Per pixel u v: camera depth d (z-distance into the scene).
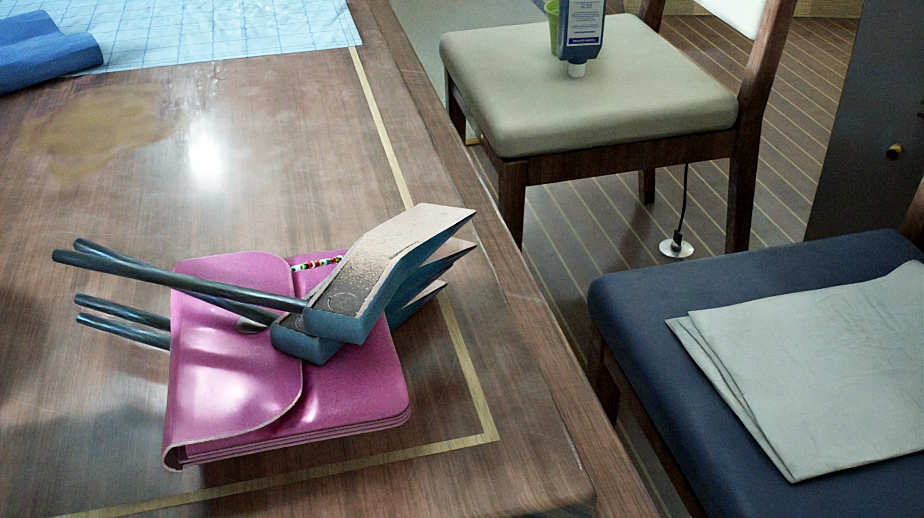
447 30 2.880
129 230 0.545
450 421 0.401
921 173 1.151
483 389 0.418
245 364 0.366
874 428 0.742
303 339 0.359
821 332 0.848
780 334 0.846
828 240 1.003
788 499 0.692
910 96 1.115
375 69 0.758
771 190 1.976
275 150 0.632
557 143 1.296
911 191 1.173
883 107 1.147
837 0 2.895
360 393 0.357
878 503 0.686
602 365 1.004
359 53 0.790
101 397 0.419
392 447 0.388
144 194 0.582
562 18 1.348
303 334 0.360
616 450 0.431
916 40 1.077
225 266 0.427
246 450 0.345
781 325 0.855
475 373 0.427
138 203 0.572
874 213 1.226
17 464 0.383
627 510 0.401
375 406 0.354
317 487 0.370
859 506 0.684
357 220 0.550
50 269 0.511
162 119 0.680
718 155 1.401
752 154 1.407
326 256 0.438
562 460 0.380
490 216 0.618
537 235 1.840
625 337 0.876
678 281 0.940
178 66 0.771
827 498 0.692
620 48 1.516
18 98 0.722
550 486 0.368
